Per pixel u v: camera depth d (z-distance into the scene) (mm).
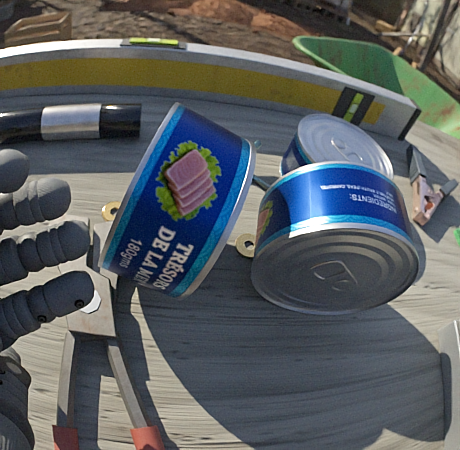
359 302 167
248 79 273
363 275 144
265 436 131
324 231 121
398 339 181
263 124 286
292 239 128
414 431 139
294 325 174
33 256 86
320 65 866
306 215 126
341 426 140
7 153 64
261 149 262
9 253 82
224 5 2749
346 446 132
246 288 182
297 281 156
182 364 147
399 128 329
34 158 203
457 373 152
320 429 137
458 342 163
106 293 146
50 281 93
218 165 115
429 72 4025
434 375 167
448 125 1192
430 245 243
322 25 3609
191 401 136
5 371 76
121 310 156
